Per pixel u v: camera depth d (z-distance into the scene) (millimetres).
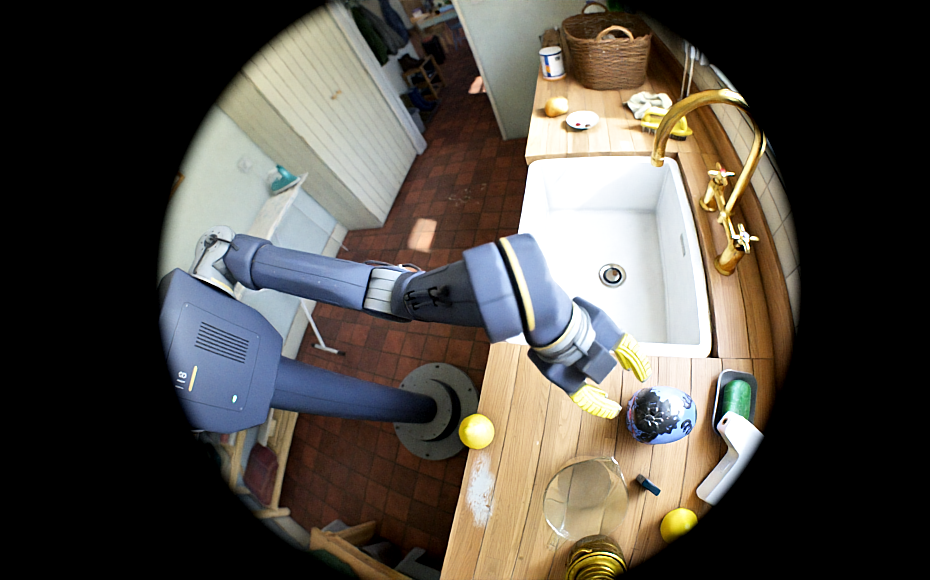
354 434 1560
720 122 572
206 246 439
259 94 1162
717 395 379
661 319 709
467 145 2518
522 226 738
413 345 1717
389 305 480
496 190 2099
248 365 488
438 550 1102
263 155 1642
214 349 418
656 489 330
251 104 1224
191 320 380
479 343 1582
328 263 501
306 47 1324
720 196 487
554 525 394
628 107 807
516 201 1981
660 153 396
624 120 782
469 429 447
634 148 716
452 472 1293
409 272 473
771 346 384
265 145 1564
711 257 509
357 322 1958
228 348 450
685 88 751
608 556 288
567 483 424
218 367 419
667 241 737
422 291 327
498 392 545
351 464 1470
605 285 811
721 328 443
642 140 719
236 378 454
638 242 835
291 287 490
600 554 295
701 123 678
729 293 463
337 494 1397
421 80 3100
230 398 433
